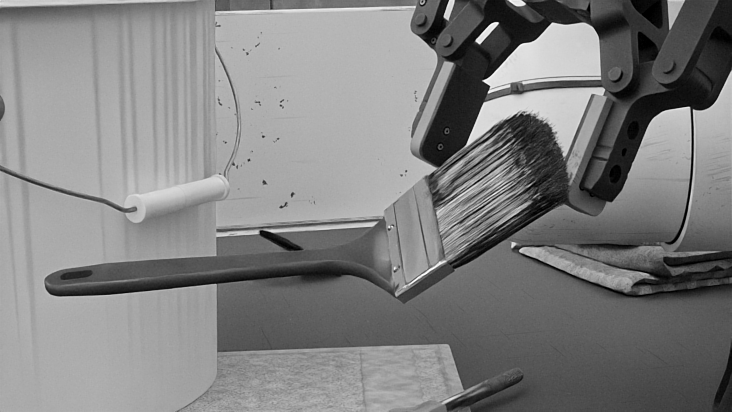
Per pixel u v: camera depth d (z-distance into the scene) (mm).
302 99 1383
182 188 760
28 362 728
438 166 462
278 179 1394
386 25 1390
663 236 704
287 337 979
